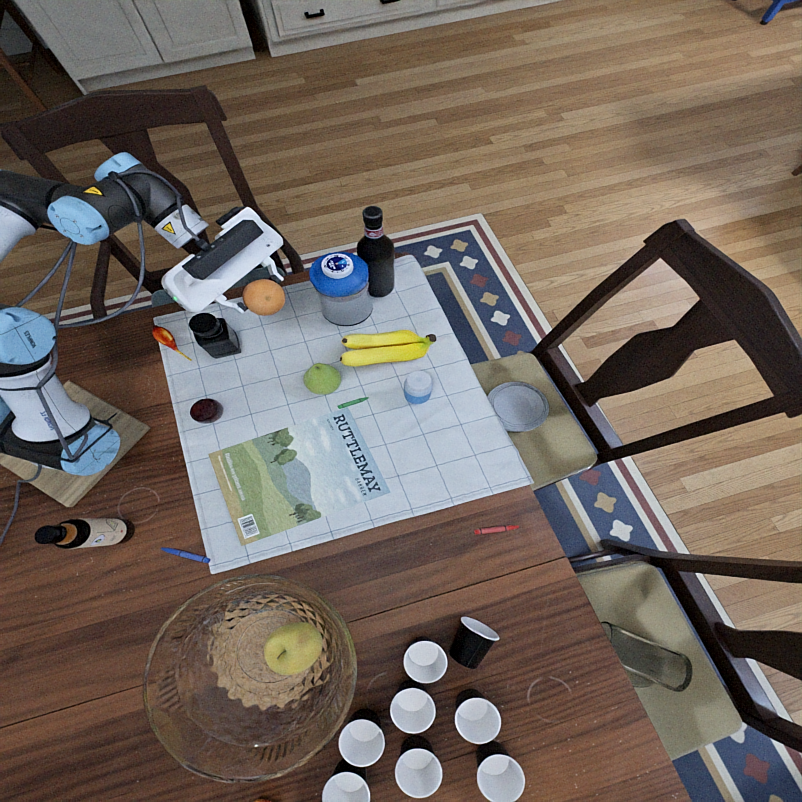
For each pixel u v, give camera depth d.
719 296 0.724
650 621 0.969
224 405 0.866
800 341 0.652
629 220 1.957
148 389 0.883
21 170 2.142
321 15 2.188
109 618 0.732
